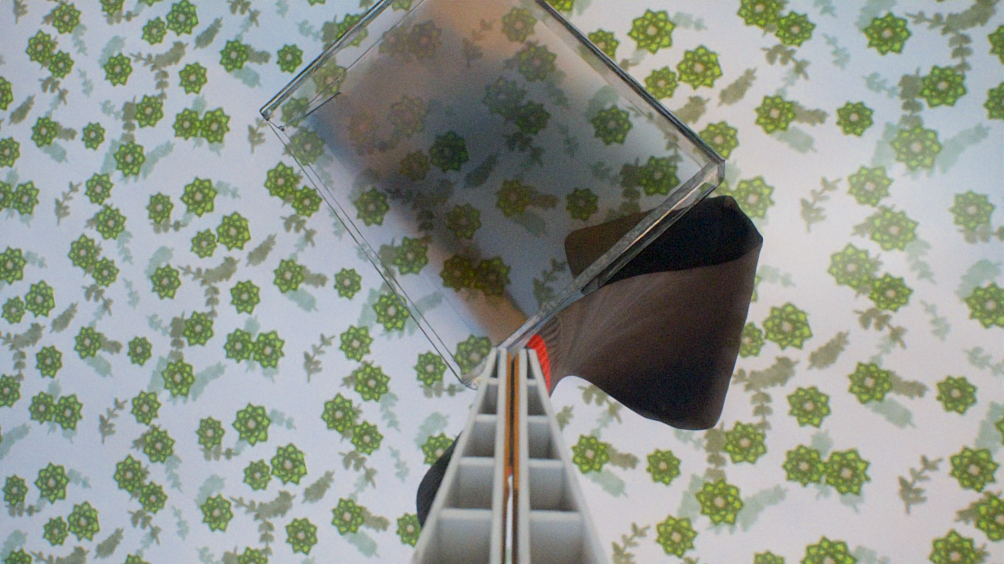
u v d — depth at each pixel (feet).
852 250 1.050
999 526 0.984
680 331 1.053
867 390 1.032
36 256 1.361
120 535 1.279
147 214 1.315
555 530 0.405
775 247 1.073
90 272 1.333
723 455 1.068
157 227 1.308
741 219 1.078
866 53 1.065
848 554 1.022
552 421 0.482
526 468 0.438
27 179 1.379
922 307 1.024
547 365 0.635
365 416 1.195
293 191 1.254
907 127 1.046
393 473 1.177
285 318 1.240
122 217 1.326
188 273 1.288
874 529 1.017
